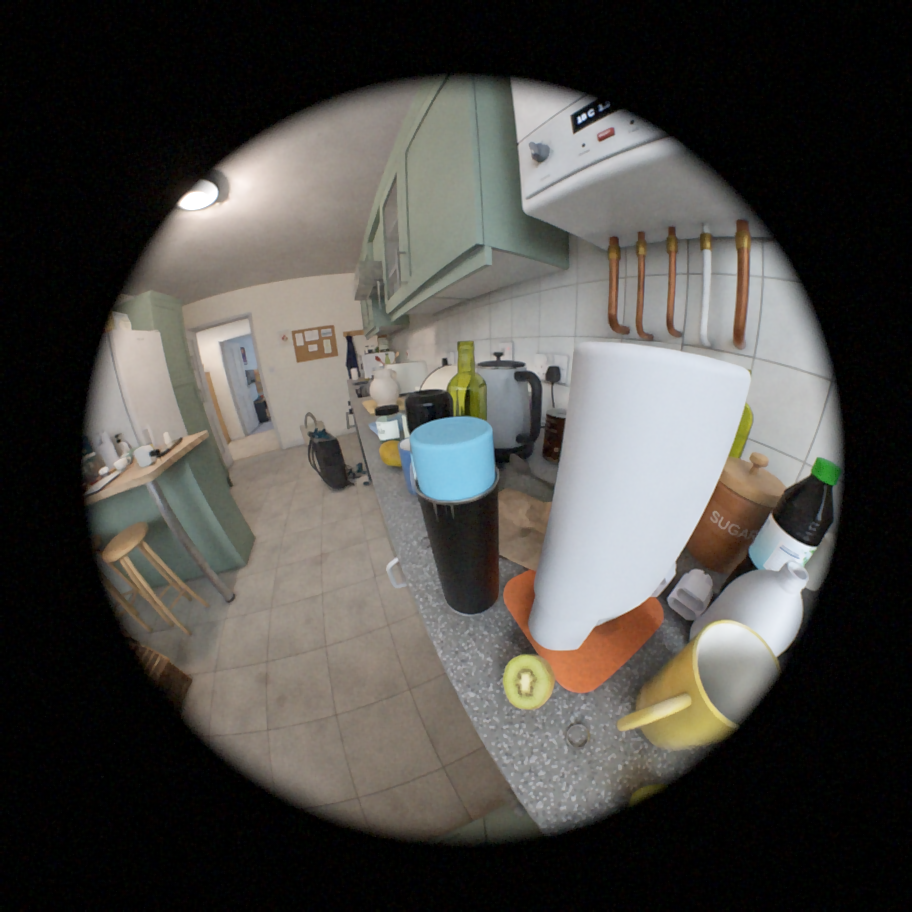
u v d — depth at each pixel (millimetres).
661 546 102
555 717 133
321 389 3153
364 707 657
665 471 81
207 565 880
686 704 72
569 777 88
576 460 104
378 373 985
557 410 527
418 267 730
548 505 386
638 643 173
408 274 813
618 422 82
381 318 1773
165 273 943
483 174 343
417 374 1352
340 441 3321
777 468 241
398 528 360
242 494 2054
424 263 662
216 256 1167
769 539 131
